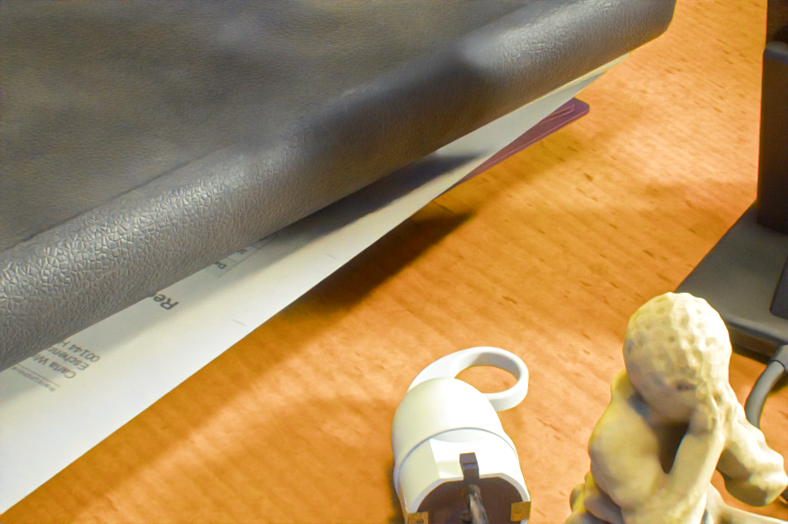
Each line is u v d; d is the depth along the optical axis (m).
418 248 0.706
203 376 0.649
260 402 0.639
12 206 0.596
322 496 0.605
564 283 0.691
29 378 0.605
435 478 0.565
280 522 0.596
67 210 0.596
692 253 0.706
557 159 0.752
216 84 0.652
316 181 0.641
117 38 0.675
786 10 0.643
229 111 0.640
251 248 0.659
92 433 0.585
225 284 0.643
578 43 0.707
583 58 0.713
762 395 0.631
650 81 0.797
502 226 0.717
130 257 0.599
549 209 0.726
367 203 0.680
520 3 0.700
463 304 0.681
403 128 0.661
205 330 0.624
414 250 0.705
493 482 0.568
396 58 0.669
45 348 0.597
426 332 0.668
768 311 0.660
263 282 0.644
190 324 0.626
